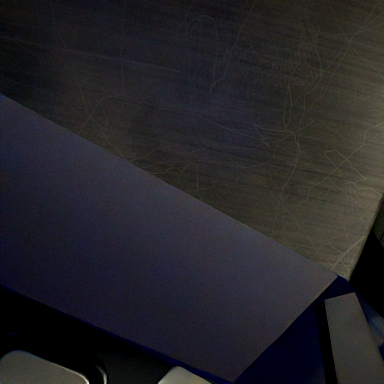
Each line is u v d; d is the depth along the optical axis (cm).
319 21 30.5
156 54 30.6
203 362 11.7
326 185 34.1
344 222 35.1
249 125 32.4
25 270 10.9
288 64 31.2
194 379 11.2
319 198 34.3
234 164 33.2
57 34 29.8
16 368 10.3
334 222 35.0
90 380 10.6
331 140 33.0
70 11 29.4
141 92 31.3
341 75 31.7
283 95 31.9
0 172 14.5
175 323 12.6
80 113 31.4
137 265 14.3
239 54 30.9
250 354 13.3
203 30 30.3
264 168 33.4
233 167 33.2
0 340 10.1
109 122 31.8
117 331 10.9
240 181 33.6
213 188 33.6
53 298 10.6
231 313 14.9
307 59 31.2
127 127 31.9
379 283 147.5
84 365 10.5
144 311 12.3
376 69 31.7
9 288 10.1
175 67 30.9
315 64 31.3
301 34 30.7
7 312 10.1
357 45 31.1
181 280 15.0
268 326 15.6
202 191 33.7
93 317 10.8
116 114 31.6
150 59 30.6
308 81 31.7
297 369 14.0
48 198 14.9
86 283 11.9
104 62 30.5
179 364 11.1
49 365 10.4
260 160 33.2
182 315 13.1
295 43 30.8
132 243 15.4
